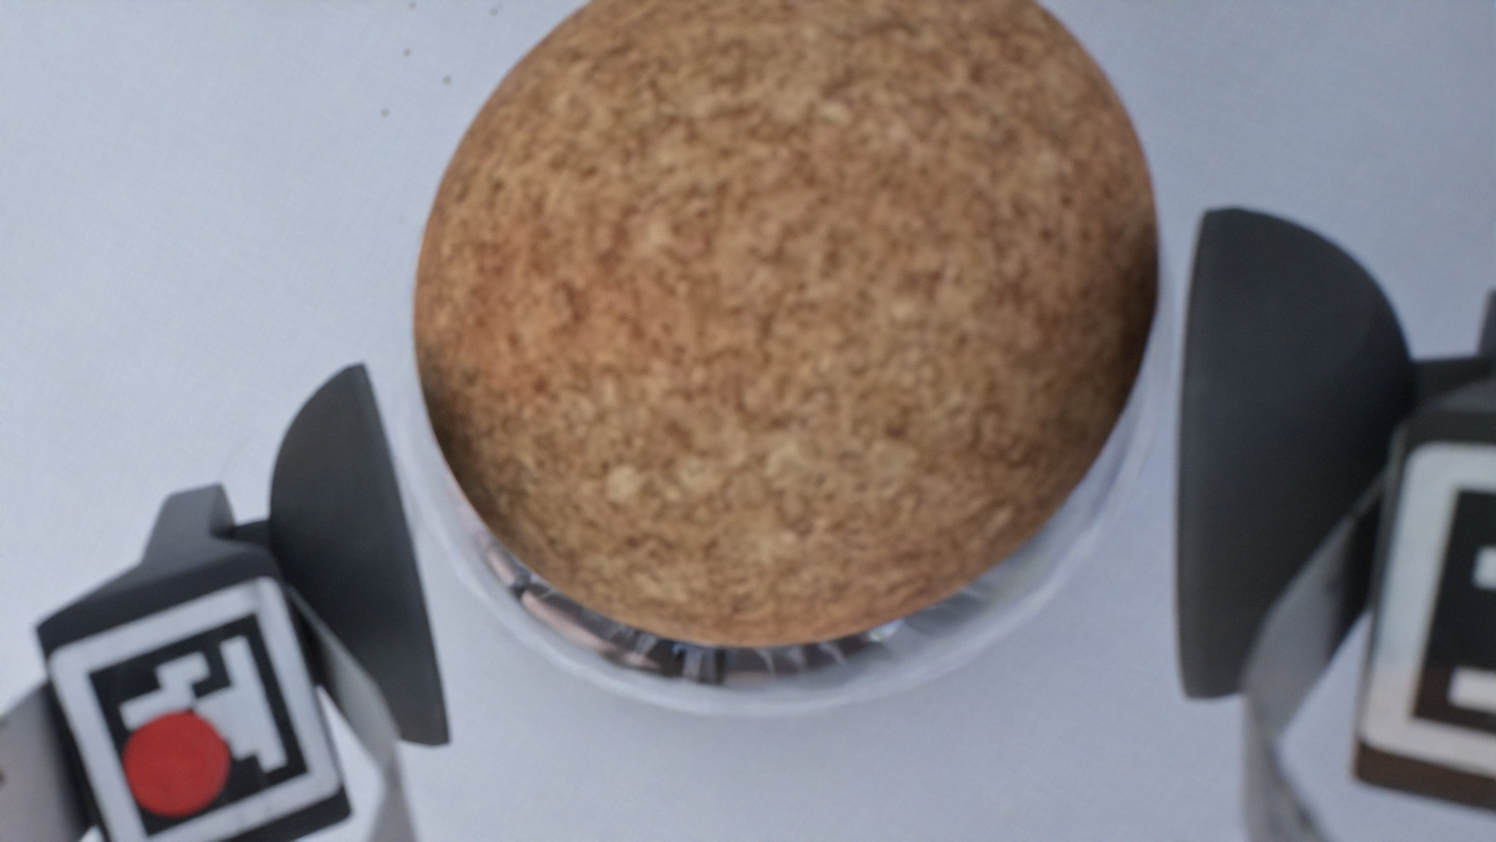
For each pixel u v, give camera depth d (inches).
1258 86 10.04
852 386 3.70
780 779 11.67
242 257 12.96
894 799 11.37
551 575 4.82
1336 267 3.42
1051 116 3.69
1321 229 9.98
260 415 13.04
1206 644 3.52
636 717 12.05
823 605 4.30
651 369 3.86
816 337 3.66
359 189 12.50
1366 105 9.82
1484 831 9.97
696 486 3.98
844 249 3.60
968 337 3.65
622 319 3.87
